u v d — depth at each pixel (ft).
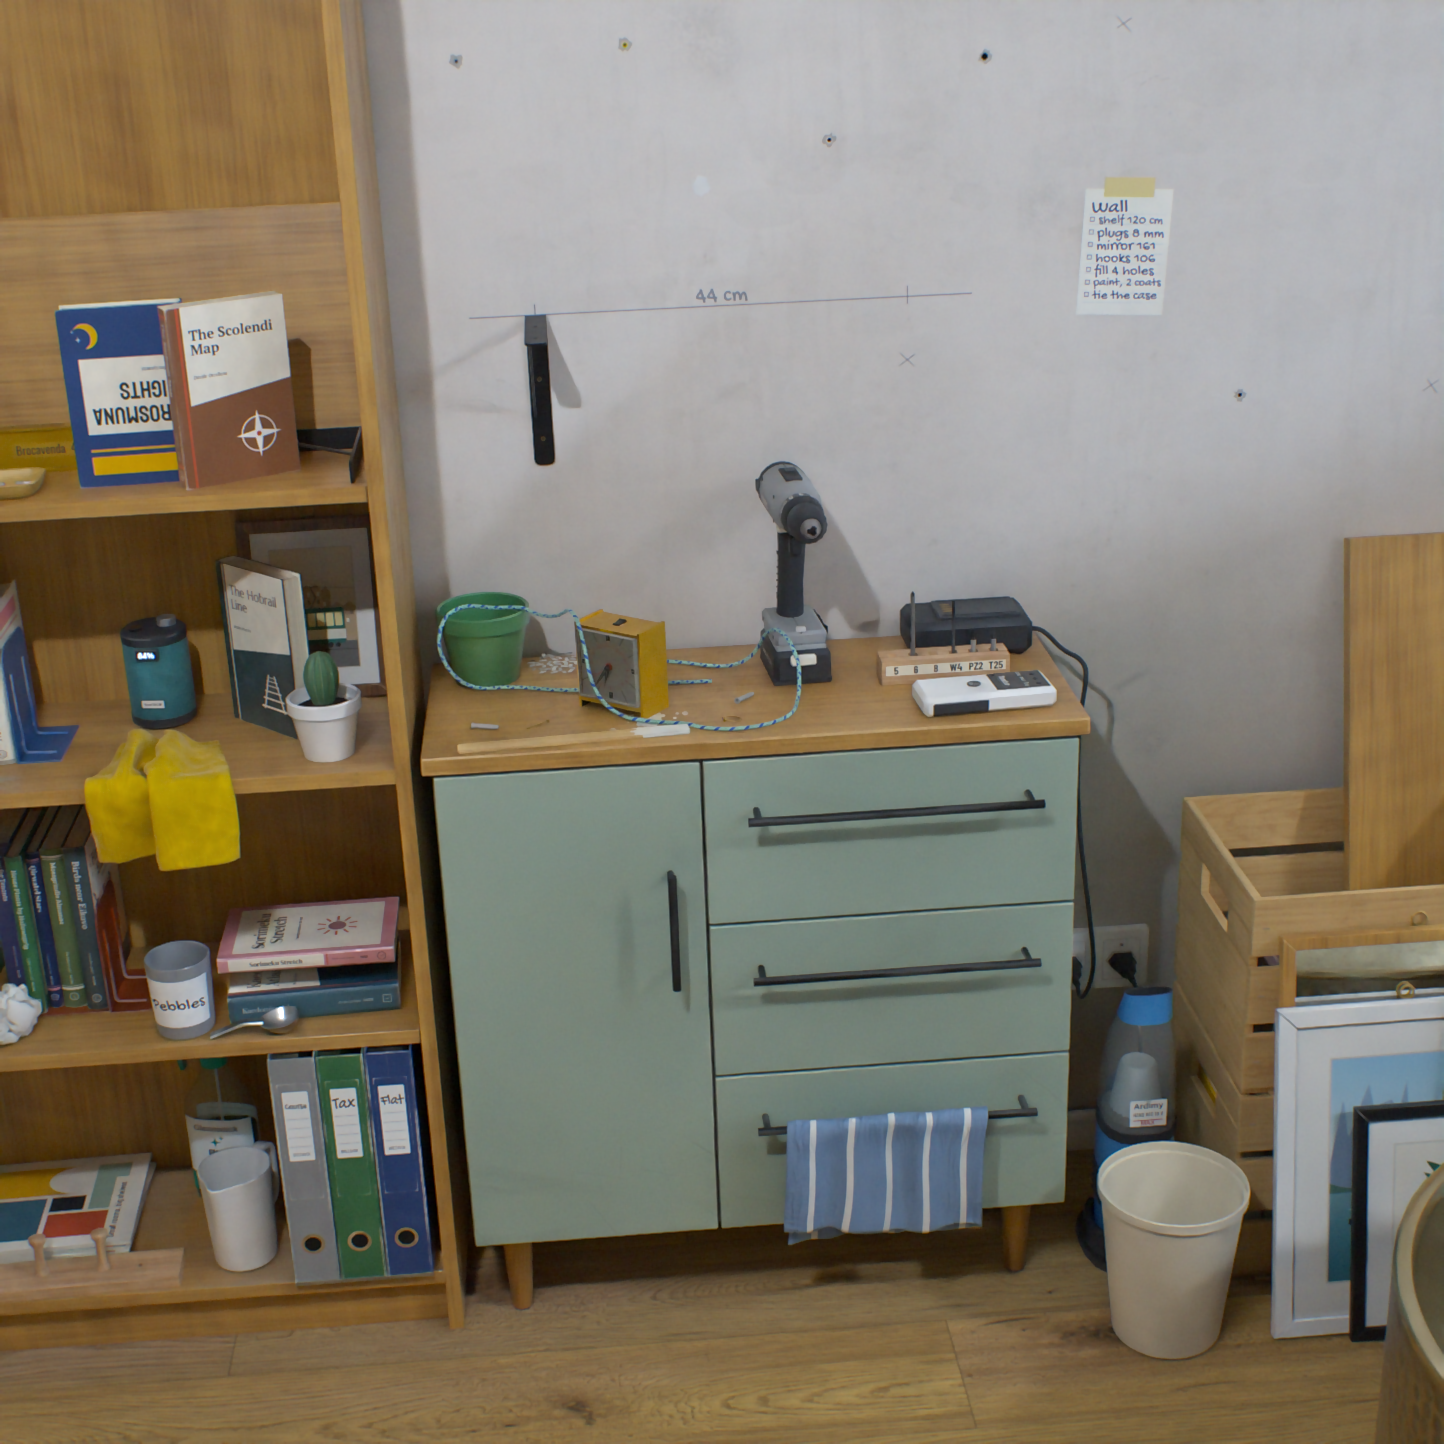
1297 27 8.114
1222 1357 8.476
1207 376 8.589
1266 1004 8.430
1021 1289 8.924
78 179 7.914
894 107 8.109
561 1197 8.538
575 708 8.209
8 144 7.849
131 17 7.722
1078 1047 9.692
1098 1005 9.620
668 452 8.533
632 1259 9.212
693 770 7.904
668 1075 8.371
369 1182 8.489
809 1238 8.612
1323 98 8.219
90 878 8.352
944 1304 8.851
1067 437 8.638
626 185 8.139
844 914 8.171
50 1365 8.683
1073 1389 8.333
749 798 7.963
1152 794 9.254
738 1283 9.031
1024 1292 8.905
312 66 7.832
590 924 8.103
